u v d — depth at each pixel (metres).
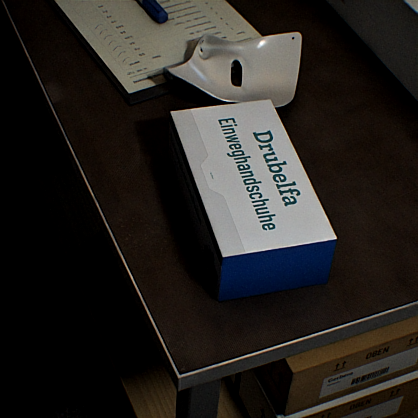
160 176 1.070
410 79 1.153
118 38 1.242
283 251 0.914
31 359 1.817
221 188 0.961
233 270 0.916
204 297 0.951
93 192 1.048
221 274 0.917
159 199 1.044
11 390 1.765
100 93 1.168
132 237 1.003
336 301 0.955
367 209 1.048
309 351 1.273
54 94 1.163
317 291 0.963
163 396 1.517
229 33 1.261
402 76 1.169
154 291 0.954
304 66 1.225
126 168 1.076
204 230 0.957
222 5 1.307
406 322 1.315
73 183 1.846
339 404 1.370
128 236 1.004
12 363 1.808
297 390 1.289
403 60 1.156
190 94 1.174
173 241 1.002
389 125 1.151
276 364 1.299
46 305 1.911
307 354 1.270
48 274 1.968
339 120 1.153
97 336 1.864
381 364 1.334
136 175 1.069
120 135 1.115
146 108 1.151
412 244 1.014
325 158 1.103
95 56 1.213
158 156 1.093
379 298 0.960
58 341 1.850
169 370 0.910
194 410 0.989
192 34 1.255
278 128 1.030
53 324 1.879
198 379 0.900
